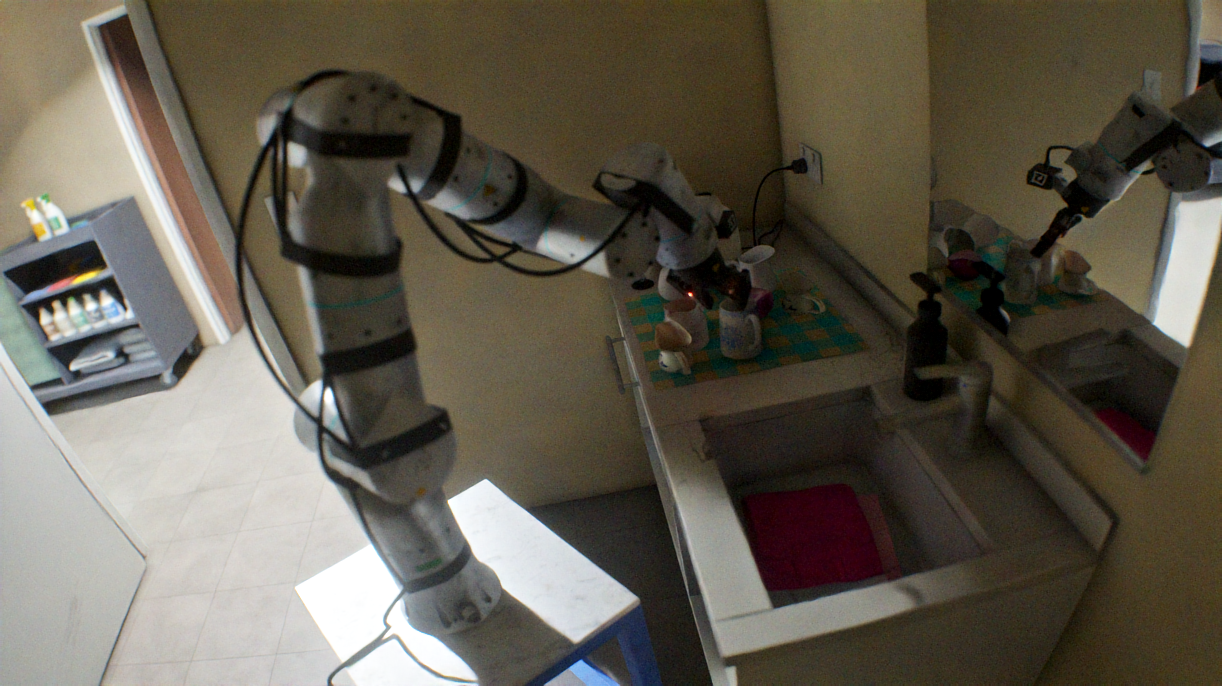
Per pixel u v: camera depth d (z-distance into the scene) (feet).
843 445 3.765
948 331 3.415
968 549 2.737
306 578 6.746
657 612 5.808
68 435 10.336
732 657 2.361
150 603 6.638
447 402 6.363
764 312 4.242
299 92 2.037
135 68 9.942
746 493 3.773
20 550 5.201
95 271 9.901
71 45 8.834
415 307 5.779
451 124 2.498
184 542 7.487
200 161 4.766
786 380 3.749
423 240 5.451
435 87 4.774
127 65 9.702
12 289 9.512
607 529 6.786
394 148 2.078
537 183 2.867
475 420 6.515
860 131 3.826
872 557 3.122
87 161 9.998
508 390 6.366
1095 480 2.385
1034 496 2.695
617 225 2.822
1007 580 2.369
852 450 3.773
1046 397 2.645
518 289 5.802
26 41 8.594
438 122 2.457
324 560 6.951
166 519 7.922
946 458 3.007
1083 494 2.417
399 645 3.180
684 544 4.478
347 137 1.951
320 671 5.681
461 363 6.145
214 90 4.520
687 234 3.110
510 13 4.533
